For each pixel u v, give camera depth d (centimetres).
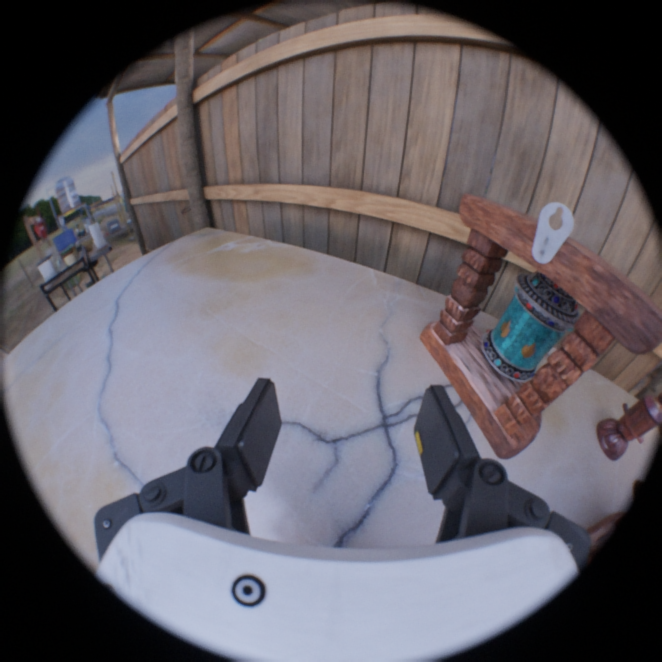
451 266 63.0
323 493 16.1
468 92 29.1
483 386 21.1
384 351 28.3
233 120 65.3
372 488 16.5
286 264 45.0
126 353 25.2
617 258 28.2
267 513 14.4
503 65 19.0
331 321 32.1
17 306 187.5
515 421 16.0
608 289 7.2
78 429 15.3
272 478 16.7
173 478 5.1
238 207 97.6
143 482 14.0
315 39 30.2
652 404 9.4
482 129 34.1
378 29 23.3
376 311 34.4
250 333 29.6
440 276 67.1
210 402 21.6
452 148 41.7
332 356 27.4
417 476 17.2
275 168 73.4
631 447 13.6
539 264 11.9
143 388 21.6
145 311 32.6
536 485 14.7
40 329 26.8
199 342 27.9
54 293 213.0
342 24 24.5
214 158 84.3
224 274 41.8
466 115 33.8
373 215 63.8
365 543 13.0
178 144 89.2
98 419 17.2
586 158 21.8
